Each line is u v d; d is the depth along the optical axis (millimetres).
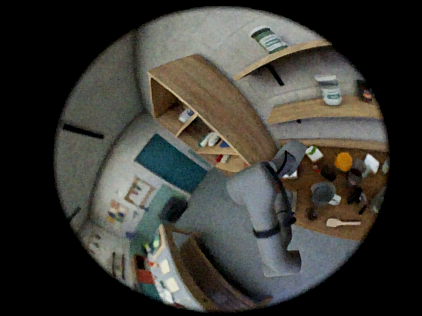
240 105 532
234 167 1057
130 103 1148
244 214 1407
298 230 708
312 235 529
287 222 94
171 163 2544
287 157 262
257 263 648
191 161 2867
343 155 267
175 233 2027
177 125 1041
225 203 1838
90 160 775
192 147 1174
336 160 305
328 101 174
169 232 1085
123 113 1174
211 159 1333
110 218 1267
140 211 1952
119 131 1472
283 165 216
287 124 543
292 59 168
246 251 889
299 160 242
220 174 2643
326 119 307
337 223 148
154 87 377
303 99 325
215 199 2101
